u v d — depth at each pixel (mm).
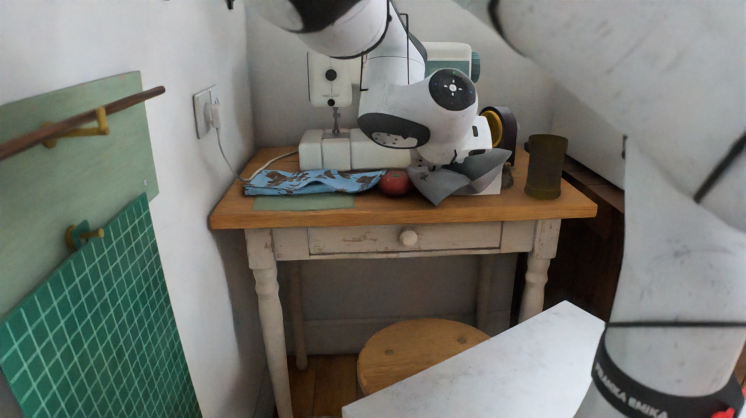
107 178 474
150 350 527
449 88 634
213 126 839
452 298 1558
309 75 1016
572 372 531
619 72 235
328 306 1543
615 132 948
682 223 316
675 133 228
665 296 296
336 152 1043
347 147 1041
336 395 1410
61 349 352
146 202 543
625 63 230
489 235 956
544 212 878
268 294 972
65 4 401
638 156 328
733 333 280
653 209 323
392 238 946
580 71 253
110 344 435
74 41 423
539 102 1324
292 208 871
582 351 567
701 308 281
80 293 390
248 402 1106
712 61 203
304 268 1484
